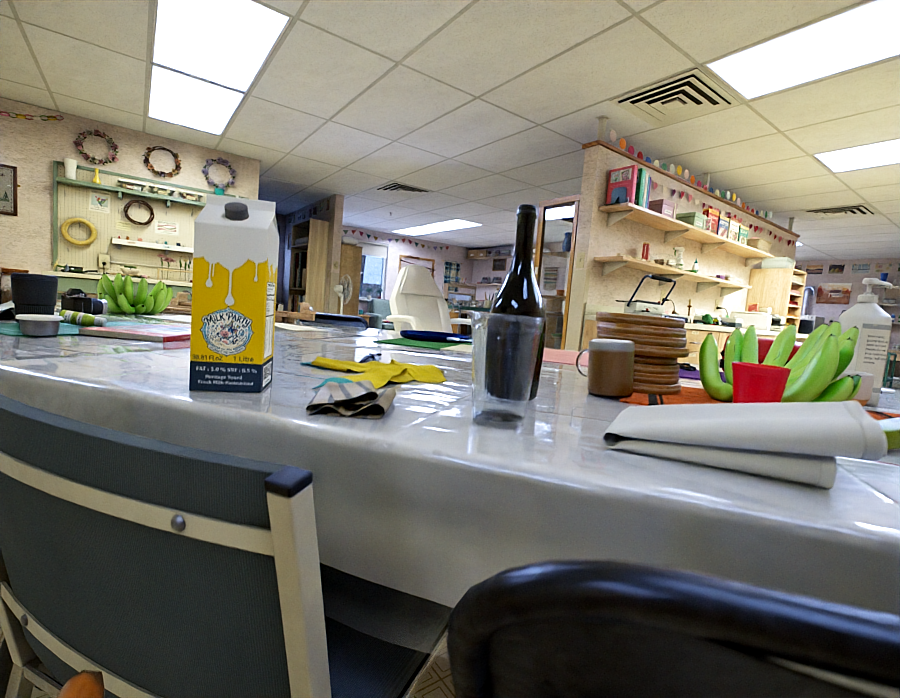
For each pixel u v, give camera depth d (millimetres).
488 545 418
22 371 629
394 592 638
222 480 305
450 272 10714
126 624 374
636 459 456
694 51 2338
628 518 379
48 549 399
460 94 3042
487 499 418
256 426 499
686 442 444
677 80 2615
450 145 4040
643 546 375
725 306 4573
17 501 407
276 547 291
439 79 2861
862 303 975
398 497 446
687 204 3909
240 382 601
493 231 8356
